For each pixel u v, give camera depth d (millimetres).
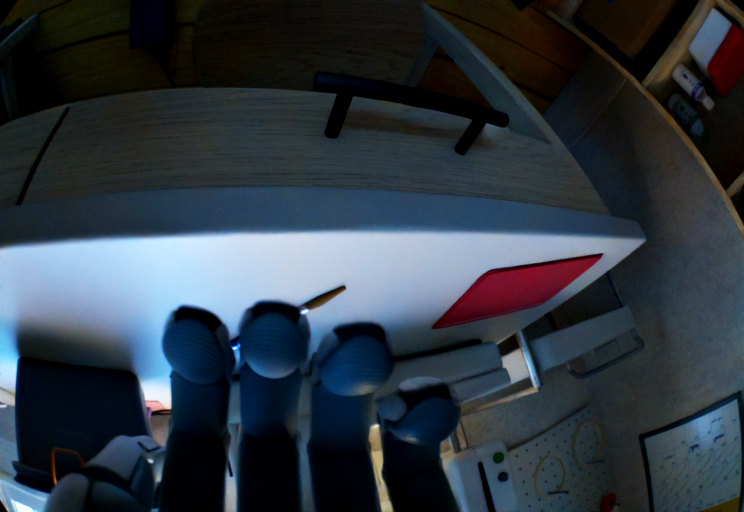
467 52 509
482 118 212
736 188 341
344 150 200
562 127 1048
